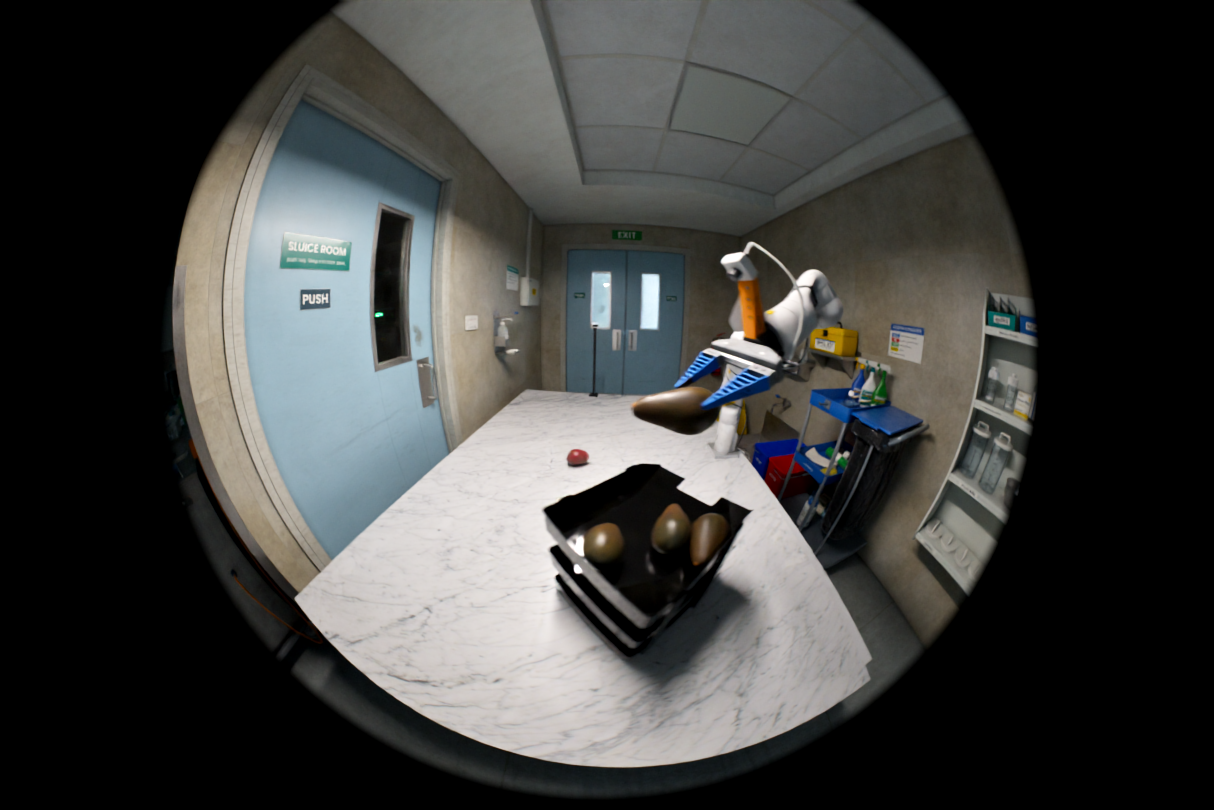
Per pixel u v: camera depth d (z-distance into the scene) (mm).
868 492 569
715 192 1716
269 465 201
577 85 773
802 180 1215
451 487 732
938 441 353
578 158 1475
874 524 626
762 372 248
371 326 711
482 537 544
